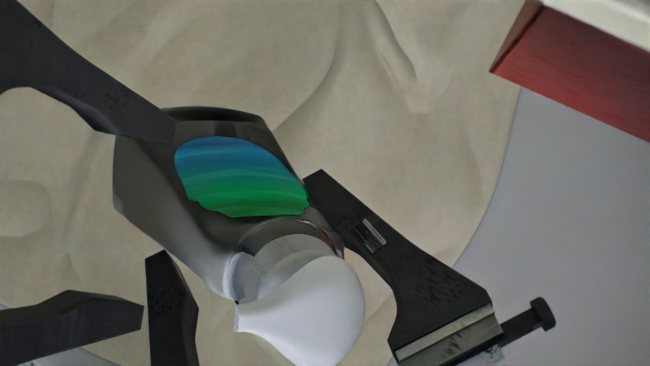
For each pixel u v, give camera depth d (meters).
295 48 0.913
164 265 0.623
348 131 0.910
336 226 0.618
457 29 0.914
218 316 0.902
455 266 0.906
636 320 0.904
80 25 0.913
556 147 0.910
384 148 0.910
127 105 0.568
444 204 0.907
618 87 0.735
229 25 0.914
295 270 0.547
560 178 0.909
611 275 0.906
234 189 0.609
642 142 0.911
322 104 0.911
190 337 0.628
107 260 0.905
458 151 0.909
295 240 0.557
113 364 0.902
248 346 0.902
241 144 0.648
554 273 0.906
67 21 0.913
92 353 0.903
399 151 0.910
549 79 0.775
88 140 0.910
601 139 0.911
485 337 0.598
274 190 0.613
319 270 0.531
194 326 0.635
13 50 0.545
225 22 0.914
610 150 0.910
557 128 0.911
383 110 0.911
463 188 0.908
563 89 0.782
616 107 0.771
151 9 0.912
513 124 0.911
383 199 0.908
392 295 0.904
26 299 0.903
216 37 0.913
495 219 0.908
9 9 0.542
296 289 0.529
